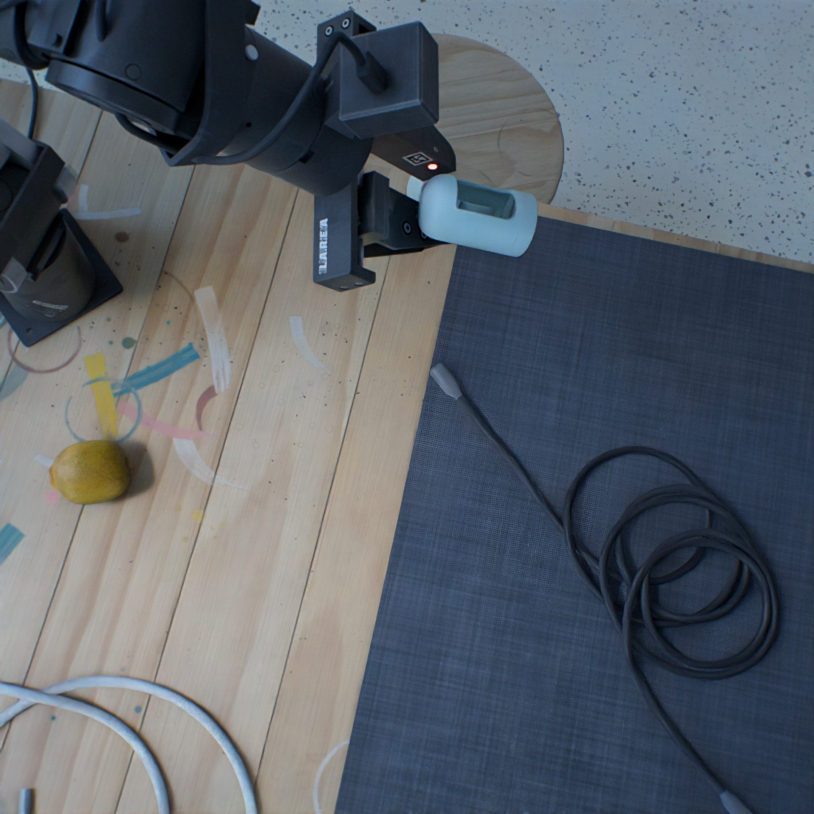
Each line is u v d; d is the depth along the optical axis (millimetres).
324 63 447
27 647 781
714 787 774
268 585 805
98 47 433
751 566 818
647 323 886
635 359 876
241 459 832
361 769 768
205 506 820
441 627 801
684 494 844
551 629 806
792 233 1780
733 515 842
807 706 802
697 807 775
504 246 581
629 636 796
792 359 885
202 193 898
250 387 850
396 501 830
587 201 1774
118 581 799
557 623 808
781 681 806
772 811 778
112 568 801
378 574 812
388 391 856
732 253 913
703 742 789
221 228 890
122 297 866
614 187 1785
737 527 826
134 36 434
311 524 821
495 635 802
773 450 860
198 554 808
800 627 819
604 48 1865
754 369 880
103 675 778
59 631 786
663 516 838
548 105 1295
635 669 794
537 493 830
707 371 877
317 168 528
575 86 1839
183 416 840
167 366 851
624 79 1849
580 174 1789
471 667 794
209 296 871
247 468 830
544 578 817
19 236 721
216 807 757
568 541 815
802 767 788
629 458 850
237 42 462
